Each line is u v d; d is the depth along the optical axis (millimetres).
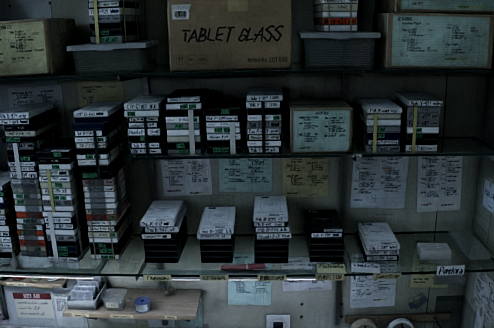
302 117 1392
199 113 1413
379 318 1780
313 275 1423
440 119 1597
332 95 1587
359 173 1651
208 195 1685
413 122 1389
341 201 1666
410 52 1286
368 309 1784
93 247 1518
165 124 1492
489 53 1272
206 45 1287
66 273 1444
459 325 1795
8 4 1535
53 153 1417
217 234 1475
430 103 1378
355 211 1687
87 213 1486
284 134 1625
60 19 1379
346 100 1578
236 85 1587
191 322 1813
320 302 1781
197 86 1591
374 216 1690
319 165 1647
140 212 1708
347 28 1297
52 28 1323
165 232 1484
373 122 1396
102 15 1305
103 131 1415
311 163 1646
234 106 1431
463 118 1594
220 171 1661
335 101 1494
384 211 1684
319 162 1645
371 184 1659
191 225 1715
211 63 1299
